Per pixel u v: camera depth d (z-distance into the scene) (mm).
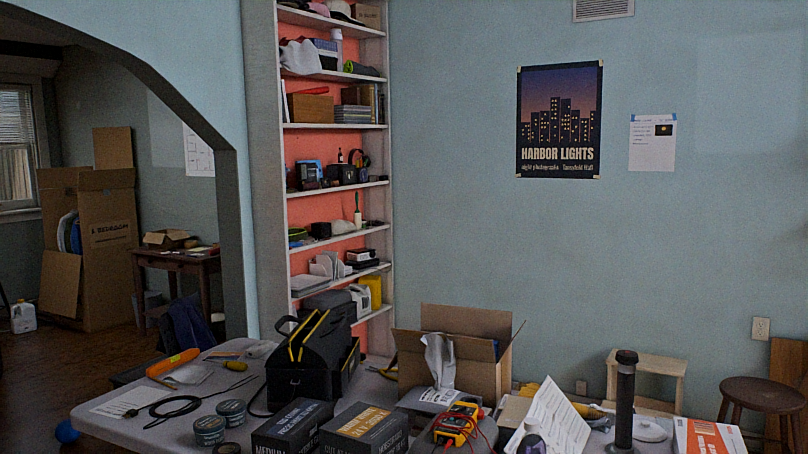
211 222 4609
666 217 2877
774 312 2695
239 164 2854
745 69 2619
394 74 3559
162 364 2032
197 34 2591
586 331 3167
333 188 3170
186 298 2927
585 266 3120
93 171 4571
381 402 1783
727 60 2650
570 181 3096
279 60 2779
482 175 3353
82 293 4683
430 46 3407
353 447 1381
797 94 2533
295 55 2875
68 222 4733
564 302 3208
